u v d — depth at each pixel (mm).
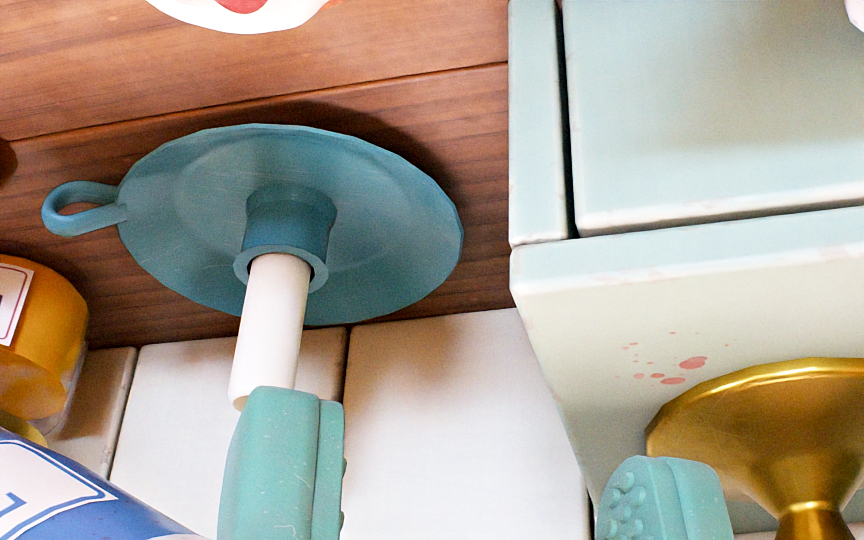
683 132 284
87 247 454
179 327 500
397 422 451
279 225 399
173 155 389
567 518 405
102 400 495
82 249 456
